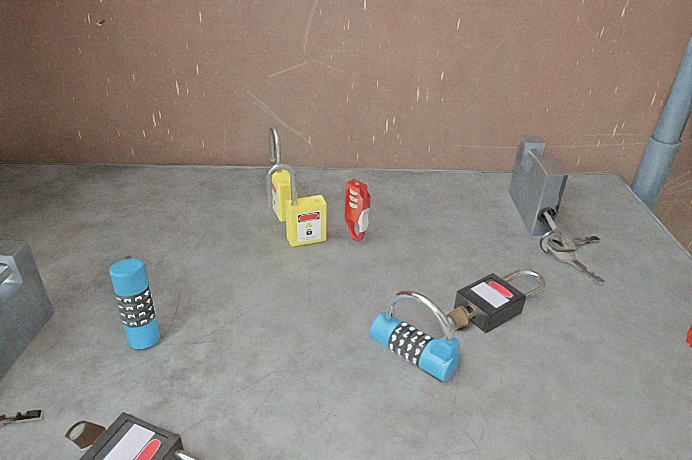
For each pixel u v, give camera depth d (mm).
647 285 509
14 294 406
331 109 687
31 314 427
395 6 618
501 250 550
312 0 614
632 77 668
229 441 360
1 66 652
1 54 644
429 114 692
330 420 376
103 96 674
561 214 611
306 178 666
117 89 669
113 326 446
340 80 666
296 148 717
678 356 435
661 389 406
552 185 539
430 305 386
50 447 353
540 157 563
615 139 714
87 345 428
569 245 545
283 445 359
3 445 354
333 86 670
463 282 506
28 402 382
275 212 597
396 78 665
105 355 420
